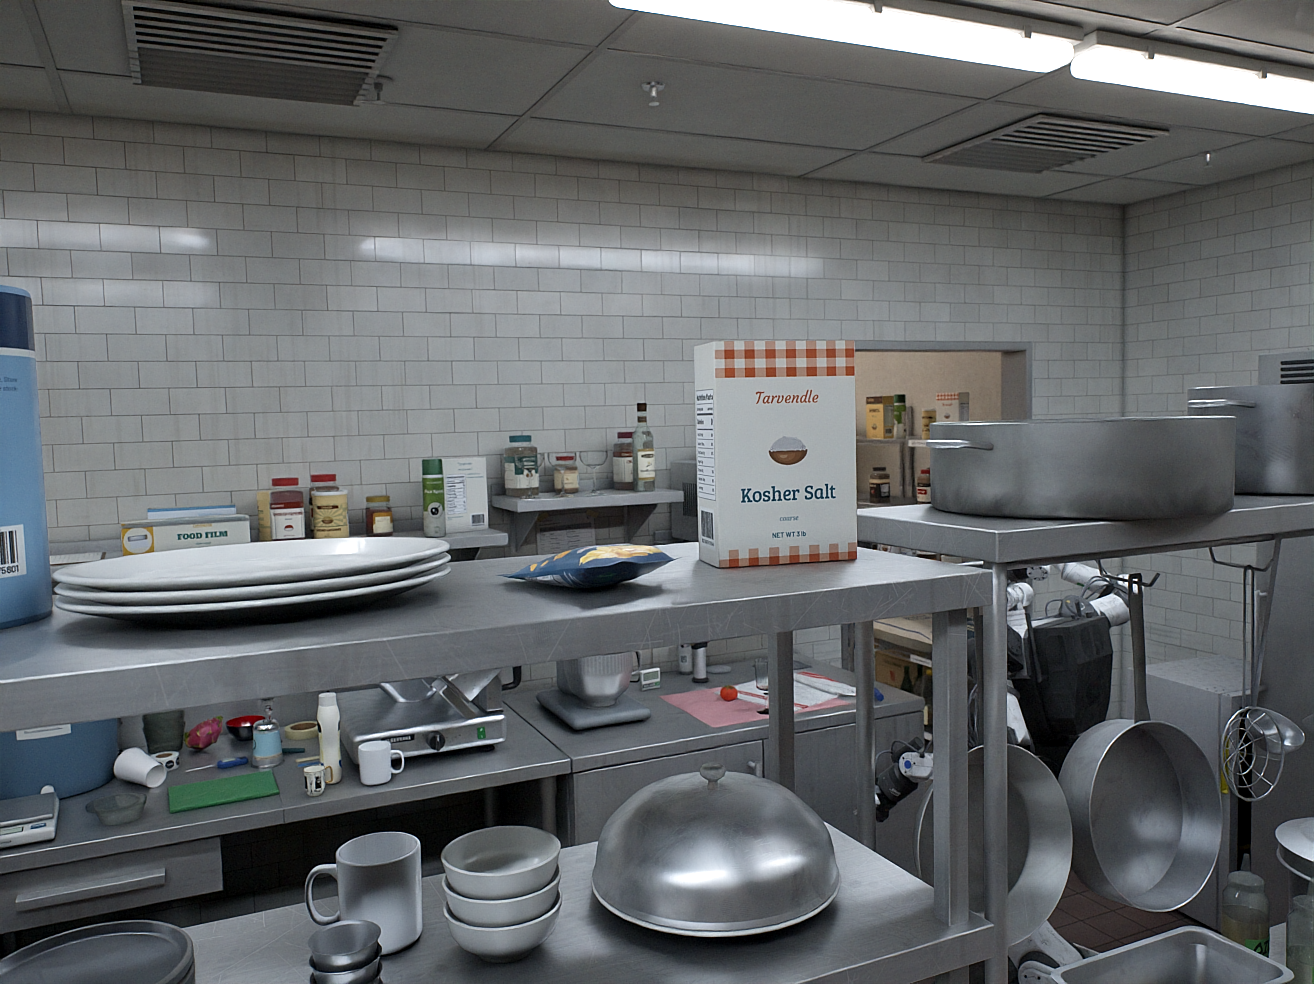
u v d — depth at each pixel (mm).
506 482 3426
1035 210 4446
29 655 741
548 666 3623
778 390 1076
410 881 1017
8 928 2327
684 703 3376
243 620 846
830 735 3218
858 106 3054
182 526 2881
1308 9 2390
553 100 2919
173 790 2656
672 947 1012
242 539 2954
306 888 1027
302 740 3089
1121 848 1499
